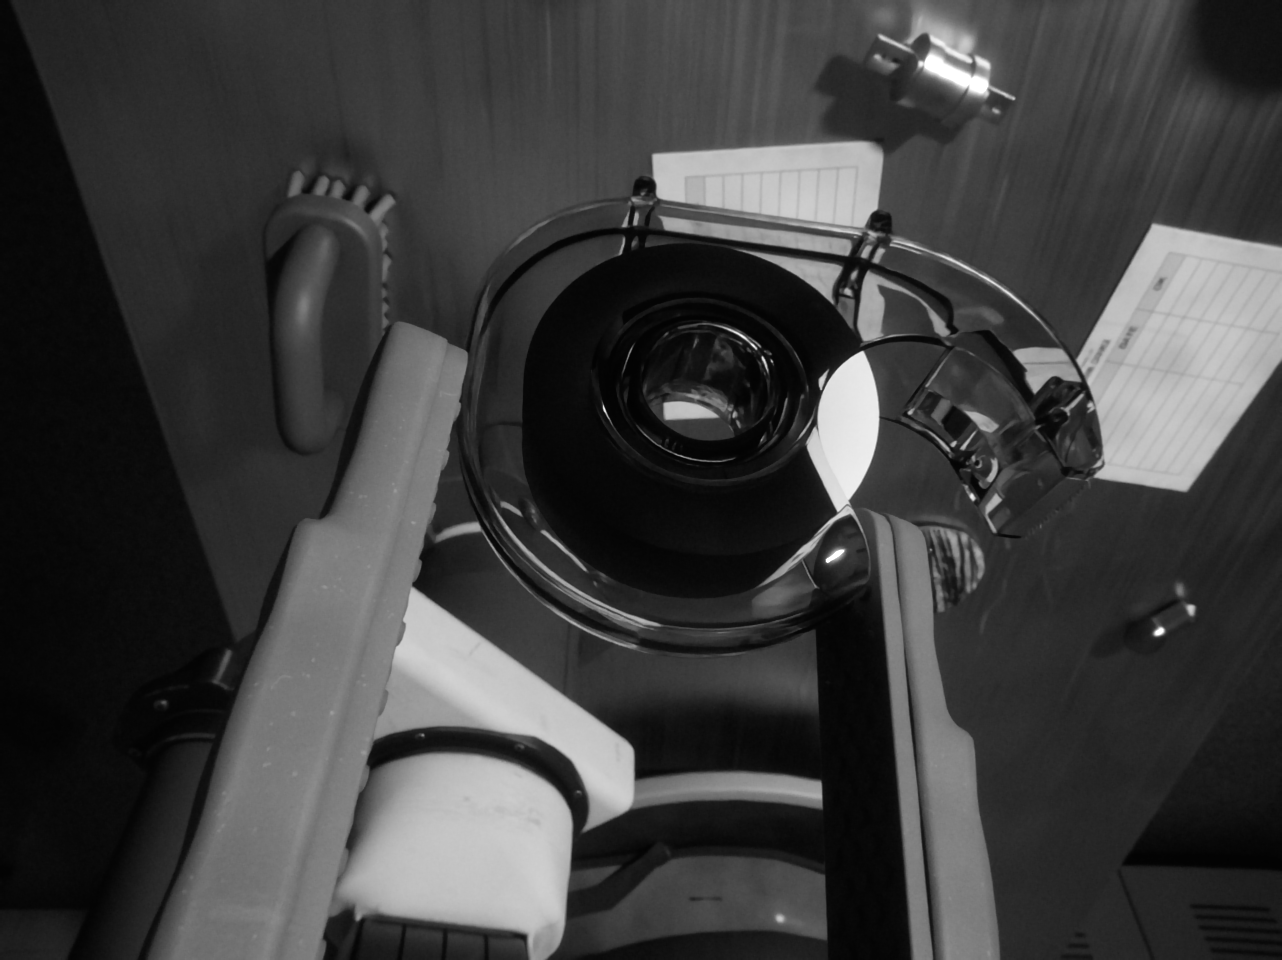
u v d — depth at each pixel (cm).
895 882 12.6
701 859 73.9
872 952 12.5
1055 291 50.2
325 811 9.7
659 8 41.8
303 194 43.7
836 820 14.0
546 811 43.3
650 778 71.3
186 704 41.0
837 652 15.4
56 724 219.4
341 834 9.7
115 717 217.6
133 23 42.3
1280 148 45.4
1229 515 59.8
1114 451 56.5
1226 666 68.7
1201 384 53.5
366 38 42.6
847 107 44.3
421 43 42.7
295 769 9.7
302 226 43.2
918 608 15.0
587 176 46.4
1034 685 70.2
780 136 45.2
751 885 73.4
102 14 42.1
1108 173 46.2
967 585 62.1
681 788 70.1
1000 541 61.3
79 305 151.6
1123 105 44.2
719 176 46.2
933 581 61.4
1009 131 45.0
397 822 41.1
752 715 72.8
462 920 40.4
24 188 139.6
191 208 47.6
